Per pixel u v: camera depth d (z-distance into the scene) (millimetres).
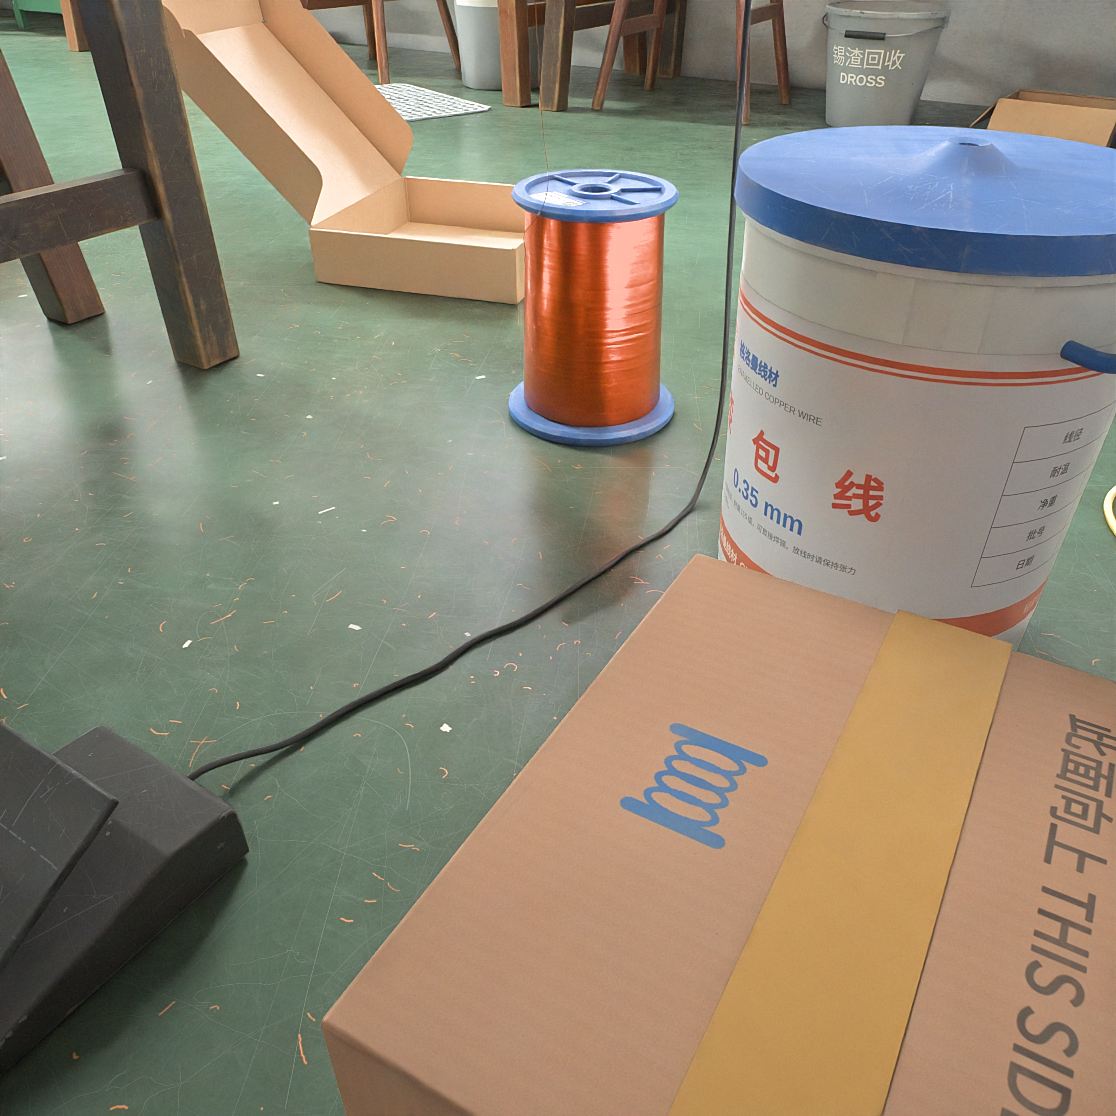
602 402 942
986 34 2442
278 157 1277
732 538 685
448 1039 259
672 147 2088
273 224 1589
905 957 279
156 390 1057
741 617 410
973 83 2511
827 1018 263
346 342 1173
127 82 903
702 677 379
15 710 643
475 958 278
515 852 309
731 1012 265
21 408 1019
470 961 277
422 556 795
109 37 882
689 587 428
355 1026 261
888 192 515
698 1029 261
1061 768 340
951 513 561
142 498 869
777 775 337
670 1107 244
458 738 624
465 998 268
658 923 288
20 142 1110
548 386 949
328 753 612
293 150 1265
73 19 3241
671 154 2032
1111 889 299
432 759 608
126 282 1350
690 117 2371
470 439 966
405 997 268
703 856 308
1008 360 502
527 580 768
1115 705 367
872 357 522
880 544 584
